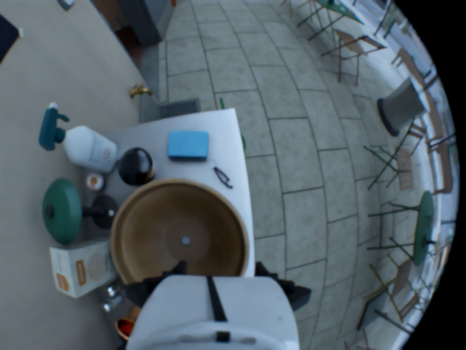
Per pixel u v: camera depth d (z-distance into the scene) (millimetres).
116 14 1210
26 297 212
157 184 350
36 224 318
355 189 1113
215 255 404
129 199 357
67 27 364
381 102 1058
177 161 485
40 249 312
